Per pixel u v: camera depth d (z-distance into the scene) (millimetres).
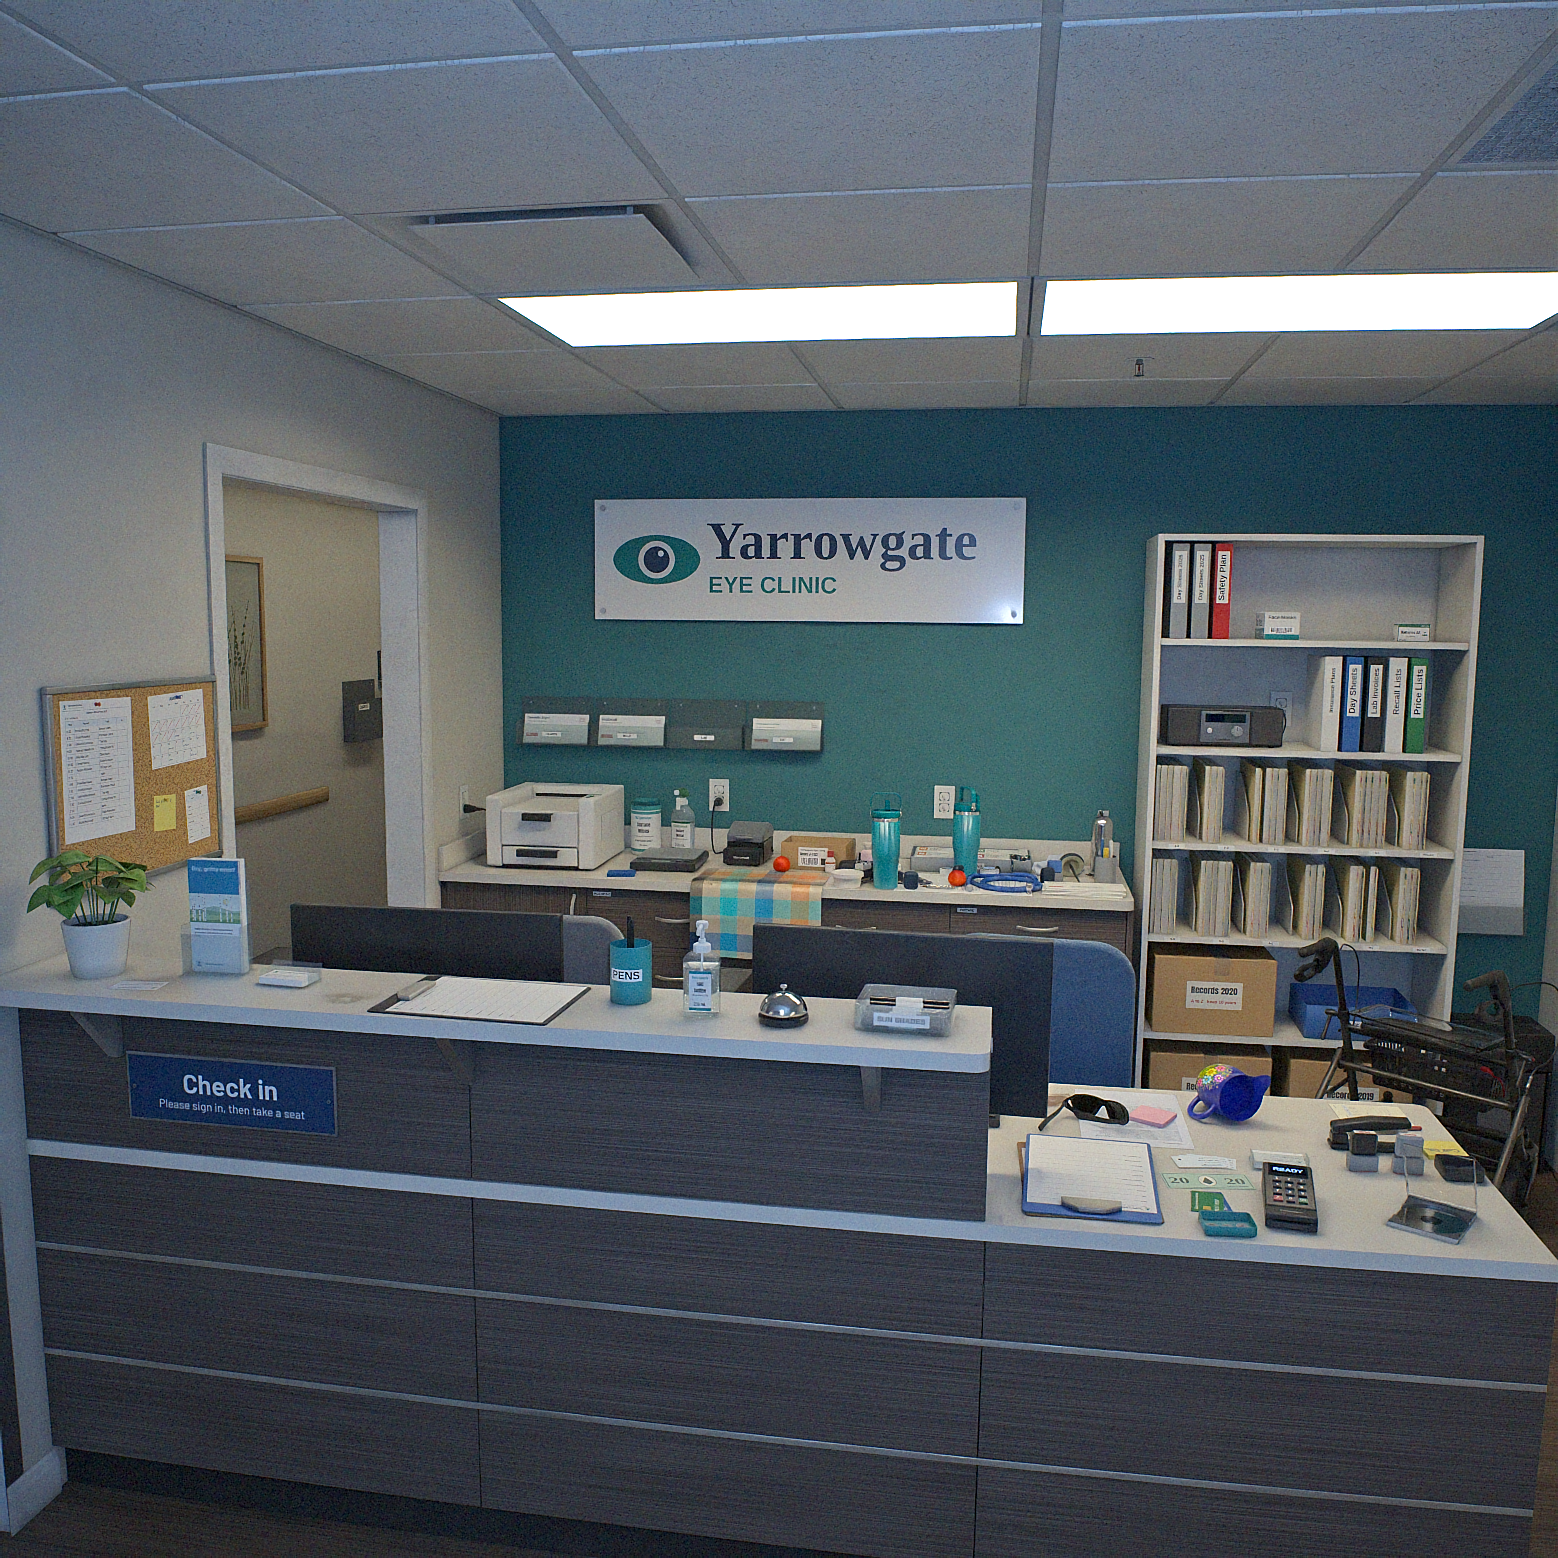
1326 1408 2141
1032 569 4497
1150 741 4149
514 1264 2352
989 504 4474
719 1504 2342
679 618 4696
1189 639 4106
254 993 2321
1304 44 1605
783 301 3002
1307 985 4453
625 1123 2285
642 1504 2367
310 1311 2433
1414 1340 2104
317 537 6085
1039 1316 2203
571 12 1550
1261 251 2524
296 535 5903
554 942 2536
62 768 2552
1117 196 2212
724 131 1936
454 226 2416
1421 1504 2131
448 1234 2367
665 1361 2326
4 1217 2439
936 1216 2212
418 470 4105
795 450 4582
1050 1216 2217
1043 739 4558
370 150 2018
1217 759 4456
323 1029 2220
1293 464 4320
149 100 1823
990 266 2671
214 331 3018
